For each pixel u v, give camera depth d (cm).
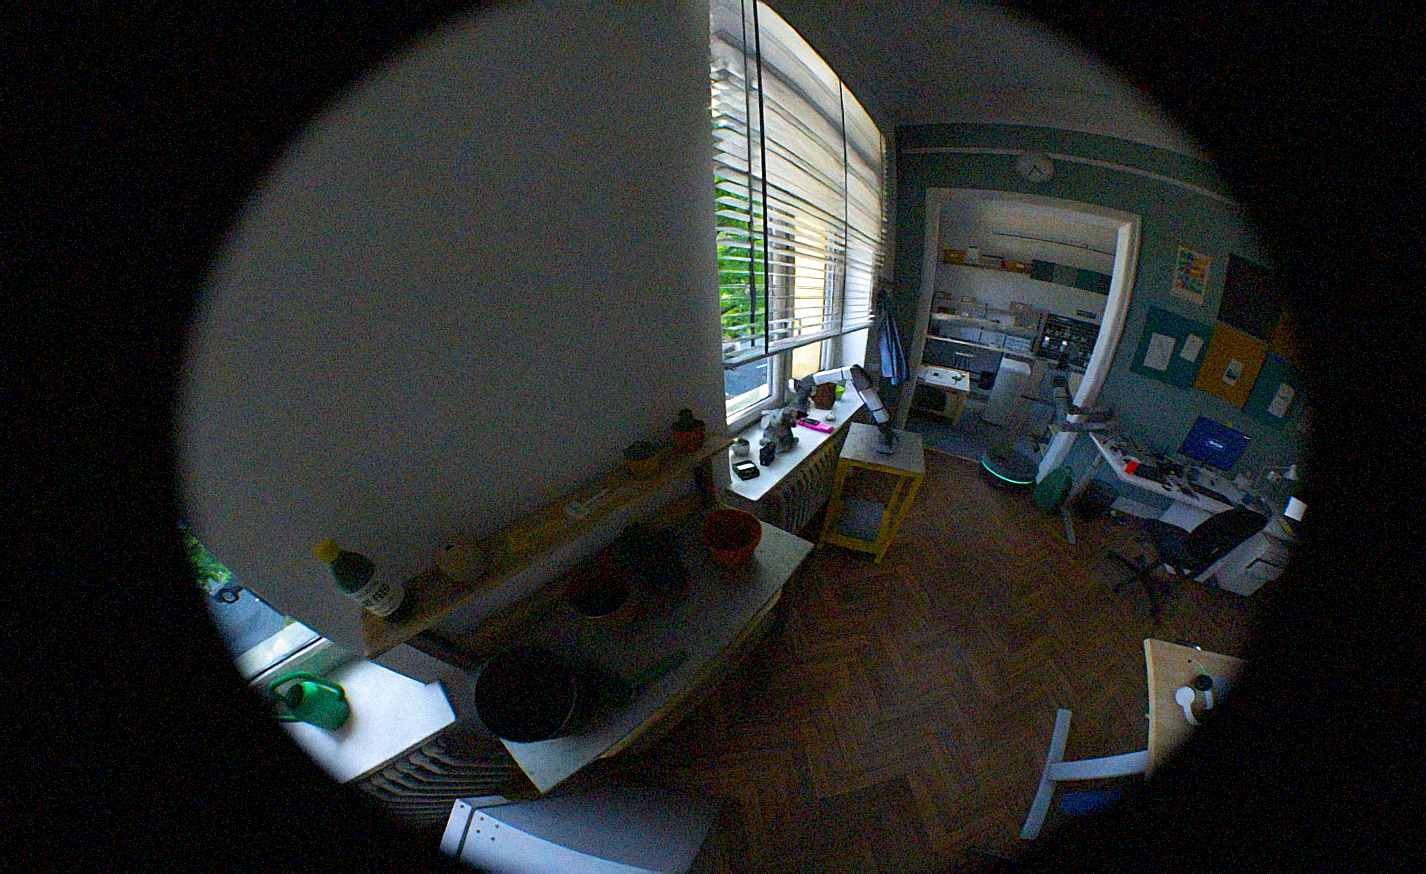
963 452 263.5
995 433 297.2
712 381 85.9
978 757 49.0
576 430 57.3
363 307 21.0
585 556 68.1
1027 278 337.9
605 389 59.7
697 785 54.9
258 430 11.8
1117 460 118.0
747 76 36.2
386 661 26.3
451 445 37.9
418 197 19.6
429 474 35.6
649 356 65.7
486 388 40.4
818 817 40.3
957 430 306.9
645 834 19.4
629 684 42.7
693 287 67.7
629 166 41.0
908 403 258.2
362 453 25.9
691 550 79.9
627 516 76.3
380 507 29.0
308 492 18.9
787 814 42.8
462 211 25.6
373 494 27.9
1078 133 59.2
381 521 29.2
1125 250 89.5
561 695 38.0
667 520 84.8
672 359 71.4
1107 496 148.0
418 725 22.6
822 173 78.7
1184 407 96.6
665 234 55.3
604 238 45.8
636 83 29.3
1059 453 183.3
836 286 179.8
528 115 22.5
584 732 32.6
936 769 49.9
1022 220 288.7
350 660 27.7
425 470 34.9
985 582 132.2
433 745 23.8
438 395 34.3
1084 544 136.7
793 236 125.0
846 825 35.5
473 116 16.9
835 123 71.6
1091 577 111.9
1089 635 80.2
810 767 61.1
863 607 131.7
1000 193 123.9
